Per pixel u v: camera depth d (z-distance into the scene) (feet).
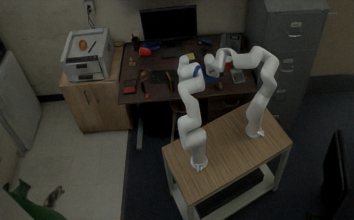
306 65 7.924
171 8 8.090
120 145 10.178
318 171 9.047
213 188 6.543
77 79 8.710
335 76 10.262
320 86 10.596
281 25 7.017
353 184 7.092
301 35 7.073
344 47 9.363
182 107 9.031
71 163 9.887
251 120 6.531
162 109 10.969
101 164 9.789
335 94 10.774
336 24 8.740
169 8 8.092
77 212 8.851
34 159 10.078
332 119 10.136
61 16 9.010
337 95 10.739
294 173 9.081
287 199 8.615
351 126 9.902
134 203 8.913
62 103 11.521
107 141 10.313
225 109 8.509
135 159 9.812
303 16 6.847
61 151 10.200
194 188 6.577
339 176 5.928
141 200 8.955
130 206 8.864
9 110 9.012
